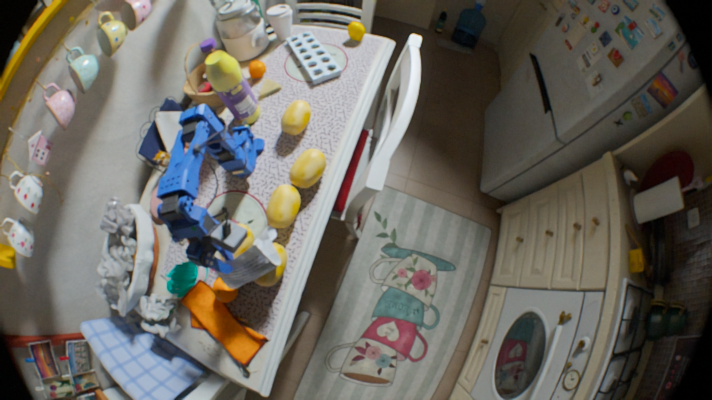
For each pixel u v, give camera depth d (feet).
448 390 3.257
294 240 1.590
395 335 3.592
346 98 1.918
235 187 1.690
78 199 0.930
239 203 1.656
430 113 4.792
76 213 0.921
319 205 1.666
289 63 2.053
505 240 3.523
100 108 0.940
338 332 3.601
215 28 1.808
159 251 1.534
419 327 3.627
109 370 0.701
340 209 2.580
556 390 1.142
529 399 1.320
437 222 4.131
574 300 1.559
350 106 1.892
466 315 3.668
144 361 1.086
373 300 3.760
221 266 1.024
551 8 2.233
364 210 4.186
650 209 0.861
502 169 3.395
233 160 1.354
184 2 1.196
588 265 1.521
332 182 1.744
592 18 0.931
